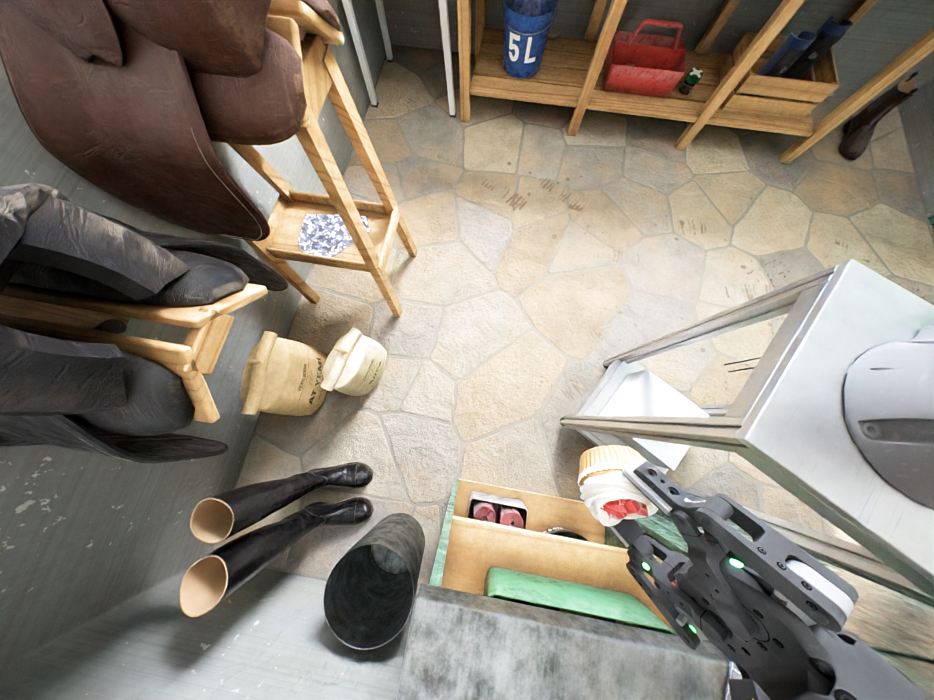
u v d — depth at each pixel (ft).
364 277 4.180
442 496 3.444
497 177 4.619
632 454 0.744
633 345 3.907
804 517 3.373
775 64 3.821
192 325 1.165
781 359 1.309
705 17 4.387
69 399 0.957
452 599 0.993
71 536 2.066
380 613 2.635
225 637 2.336
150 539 2.617
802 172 4.621
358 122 2.127
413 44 5.346
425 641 0.938
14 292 1.192
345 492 3.464
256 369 2.765
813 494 1.150
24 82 1.358
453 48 5.302
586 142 4.792
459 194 4.537
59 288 1.189
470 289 4.127
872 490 1.114
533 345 3.912
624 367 3.322
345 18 4.049
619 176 4.619
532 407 3.704
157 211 1.998
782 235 4.329
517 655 0.927
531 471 3.512
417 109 4.995
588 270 4.196
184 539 2.954
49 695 1.751
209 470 3.109
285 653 2.290
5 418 1.190
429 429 3.641
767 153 4.719
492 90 4.423
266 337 2.869
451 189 4.570
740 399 1.344
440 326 3.984
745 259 4.228
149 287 1.045
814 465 1.138
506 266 4.217
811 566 0.433
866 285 1.332
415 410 3.699
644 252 4.266
